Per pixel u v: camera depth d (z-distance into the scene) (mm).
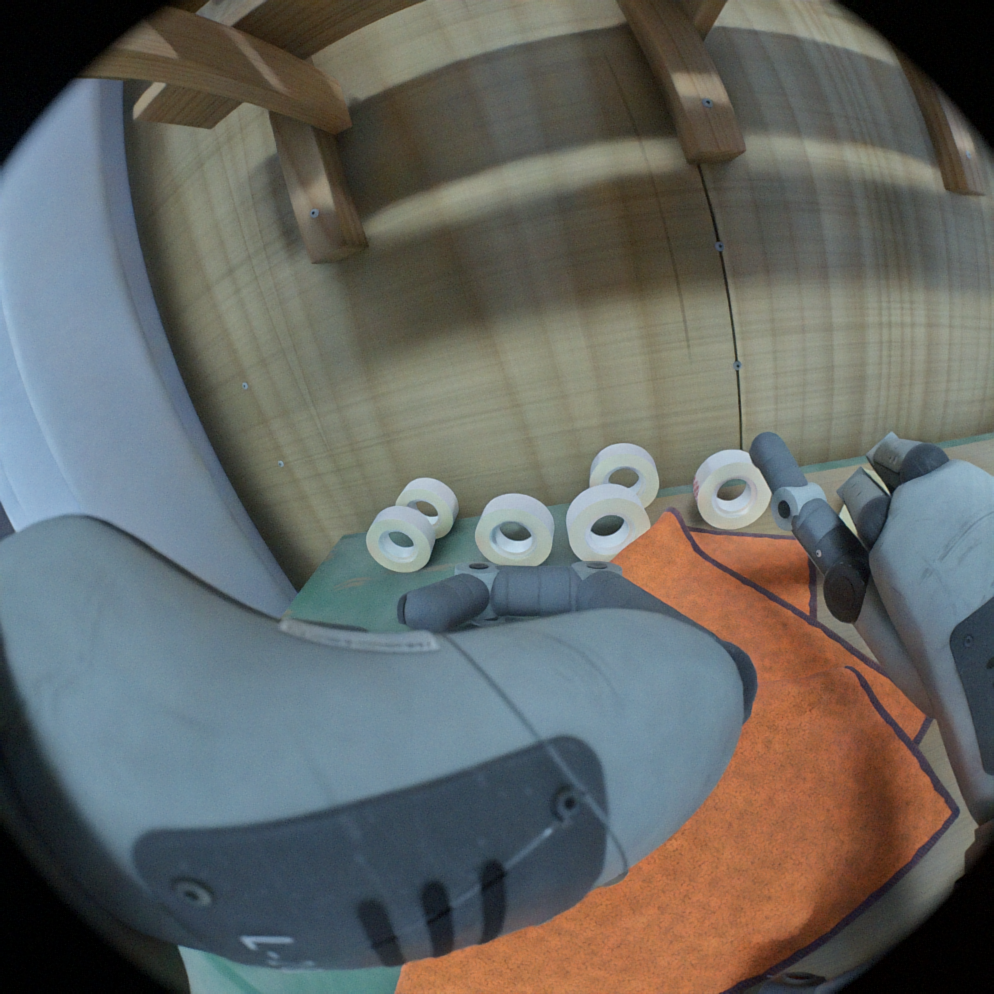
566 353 309
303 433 391
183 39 52
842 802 82
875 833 64
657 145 205
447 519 344
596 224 250
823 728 112
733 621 185
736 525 250
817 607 173
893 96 92
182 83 78
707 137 169
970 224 127
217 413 397
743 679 55
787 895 62
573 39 161
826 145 160
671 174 216
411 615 96
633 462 285
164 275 310
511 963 72
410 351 329
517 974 68
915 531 62
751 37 118
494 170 238
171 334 350
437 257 282
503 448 363
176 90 105
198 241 287
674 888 83
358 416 370
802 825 83
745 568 216
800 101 144
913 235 170
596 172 228
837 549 101
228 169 243
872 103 111
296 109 164
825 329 247
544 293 286
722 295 258
